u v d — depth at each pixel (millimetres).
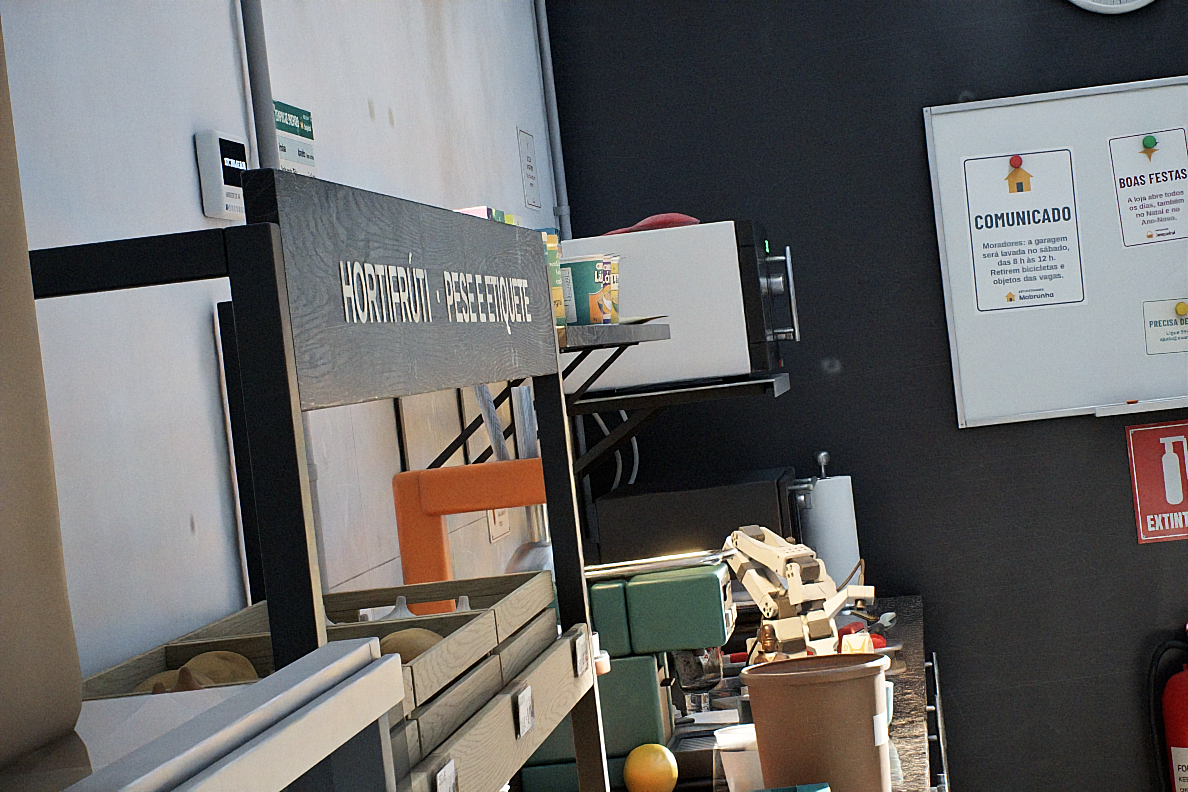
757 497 5023
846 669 3013
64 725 939
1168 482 5544
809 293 5606
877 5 5580
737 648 4726
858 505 5606
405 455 3656
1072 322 5543
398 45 3992
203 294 2730
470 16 4730
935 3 5569
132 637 2363
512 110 5125
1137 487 5550
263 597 2747
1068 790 5579
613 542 5050
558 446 2715
